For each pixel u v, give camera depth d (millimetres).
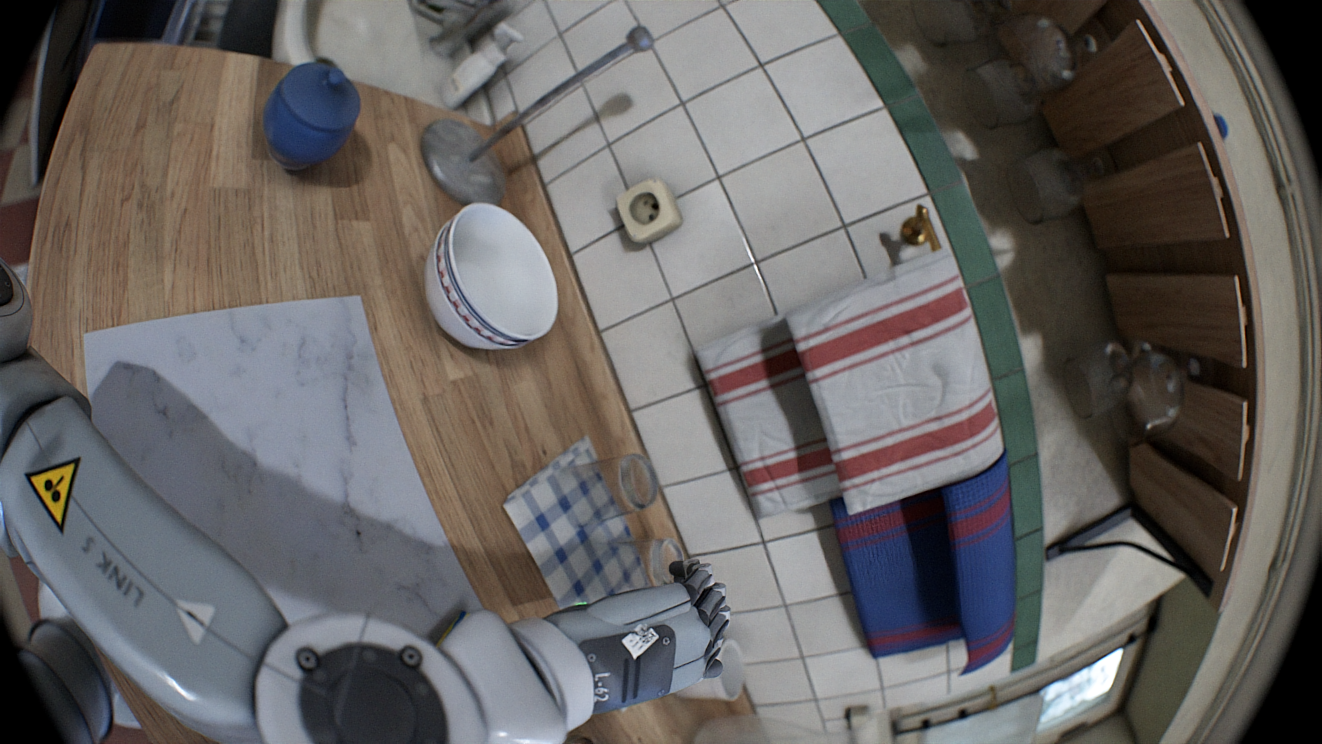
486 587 338
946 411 349
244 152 222
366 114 359
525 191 575
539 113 558
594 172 541
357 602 230
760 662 574
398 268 366
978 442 342
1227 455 116
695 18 452
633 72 496
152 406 137
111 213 107
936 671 464
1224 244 102
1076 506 369
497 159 549
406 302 366
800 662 547
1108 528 339
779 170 457
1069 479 372
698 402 541
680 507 576
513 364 478
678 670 145
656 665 138
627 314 558
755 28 427
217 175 198
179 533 57
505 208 554
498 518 383
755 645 570
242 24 443
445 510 334
